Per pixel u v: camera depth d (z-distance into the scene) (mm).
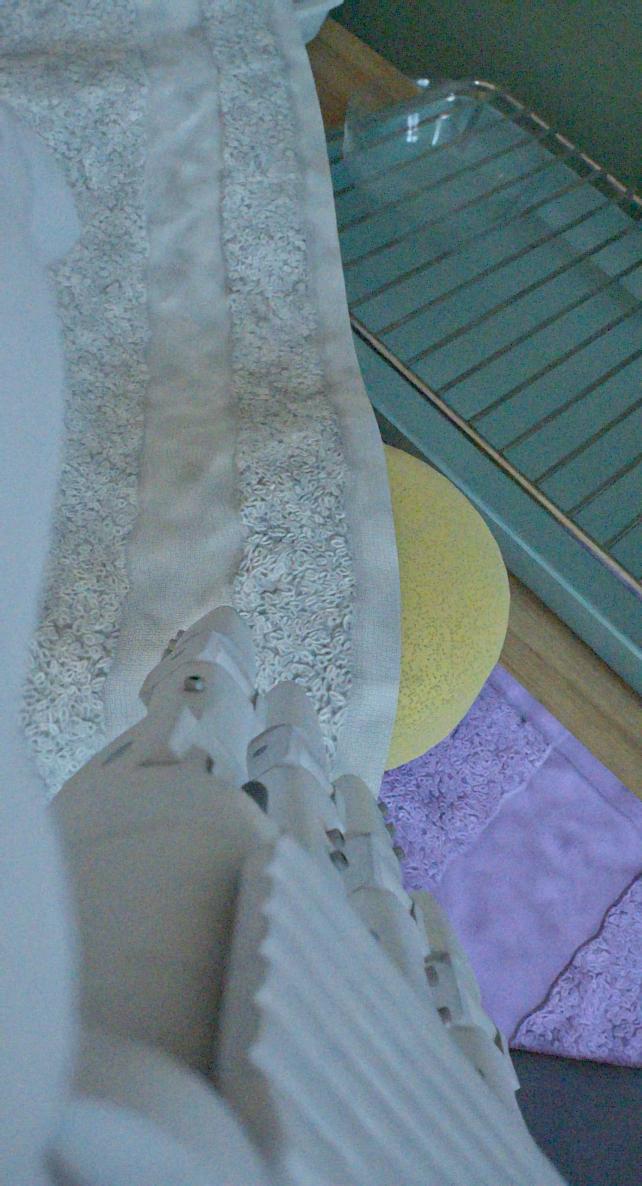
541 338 379
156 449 252
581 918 260
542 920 258
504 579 243
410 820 263
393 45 502
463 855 262
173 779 79
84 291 305
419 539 237
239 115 345
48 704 202
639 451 359
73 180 330
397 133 369
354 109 435
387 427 318
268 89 356
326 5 423
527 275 397
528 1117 229
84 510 234
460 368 361
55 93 340
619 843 274
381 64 459
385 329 312
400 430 313
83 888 61
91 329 296
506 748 281
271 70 362
